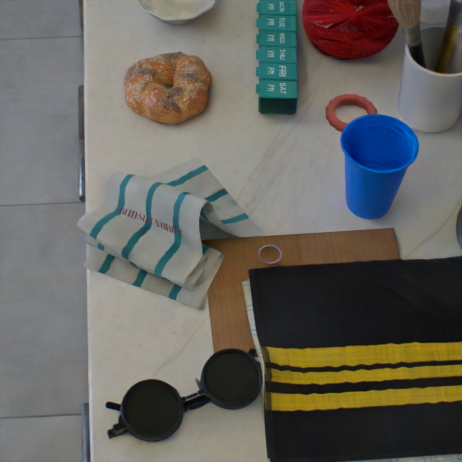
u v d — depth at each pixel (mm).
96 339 1026
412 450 960
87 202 1118
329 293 1046
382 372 1004
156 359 1016
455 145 1176
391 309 1037
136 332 1031
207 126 1180
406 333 1023
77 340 2045
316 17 1200
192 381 1004
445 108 1153
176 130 1176
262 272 1060
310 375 998
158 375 1006
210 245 1085
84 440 1087
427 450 960
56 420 1949
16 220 2198
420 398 990
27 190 2243
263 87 1179
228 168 1148
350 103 1203
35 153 2299
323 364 1005
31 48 2475
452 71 1188
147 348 1022
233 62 1236
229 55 1242
